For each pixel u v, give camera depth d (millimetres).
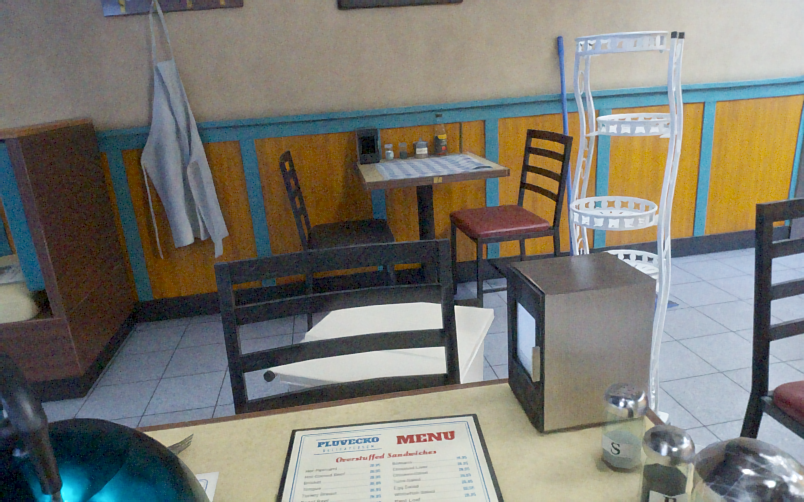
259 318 977
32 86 2433
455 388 690
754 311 1123
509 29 2682
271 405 1004
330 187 2761
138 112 2535
